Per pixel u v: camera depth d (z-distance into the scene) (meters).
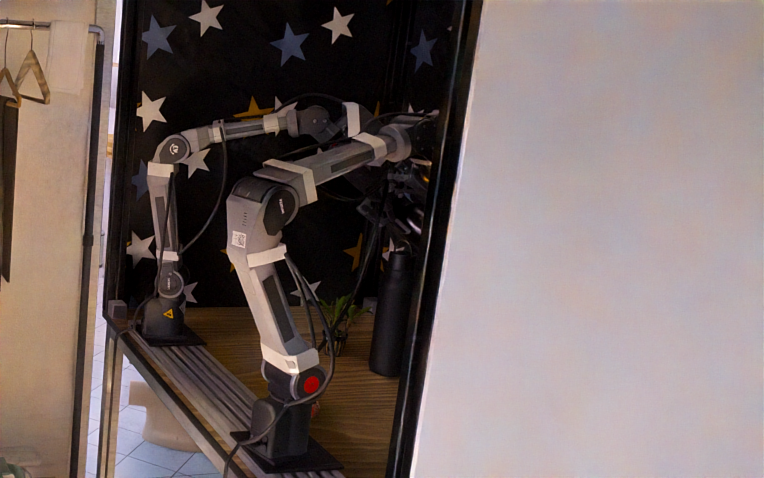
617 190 0.838
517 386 0.866
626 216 0.847
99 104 2.238
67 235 2.596
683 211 0.860
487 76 0.782
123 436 3.313
